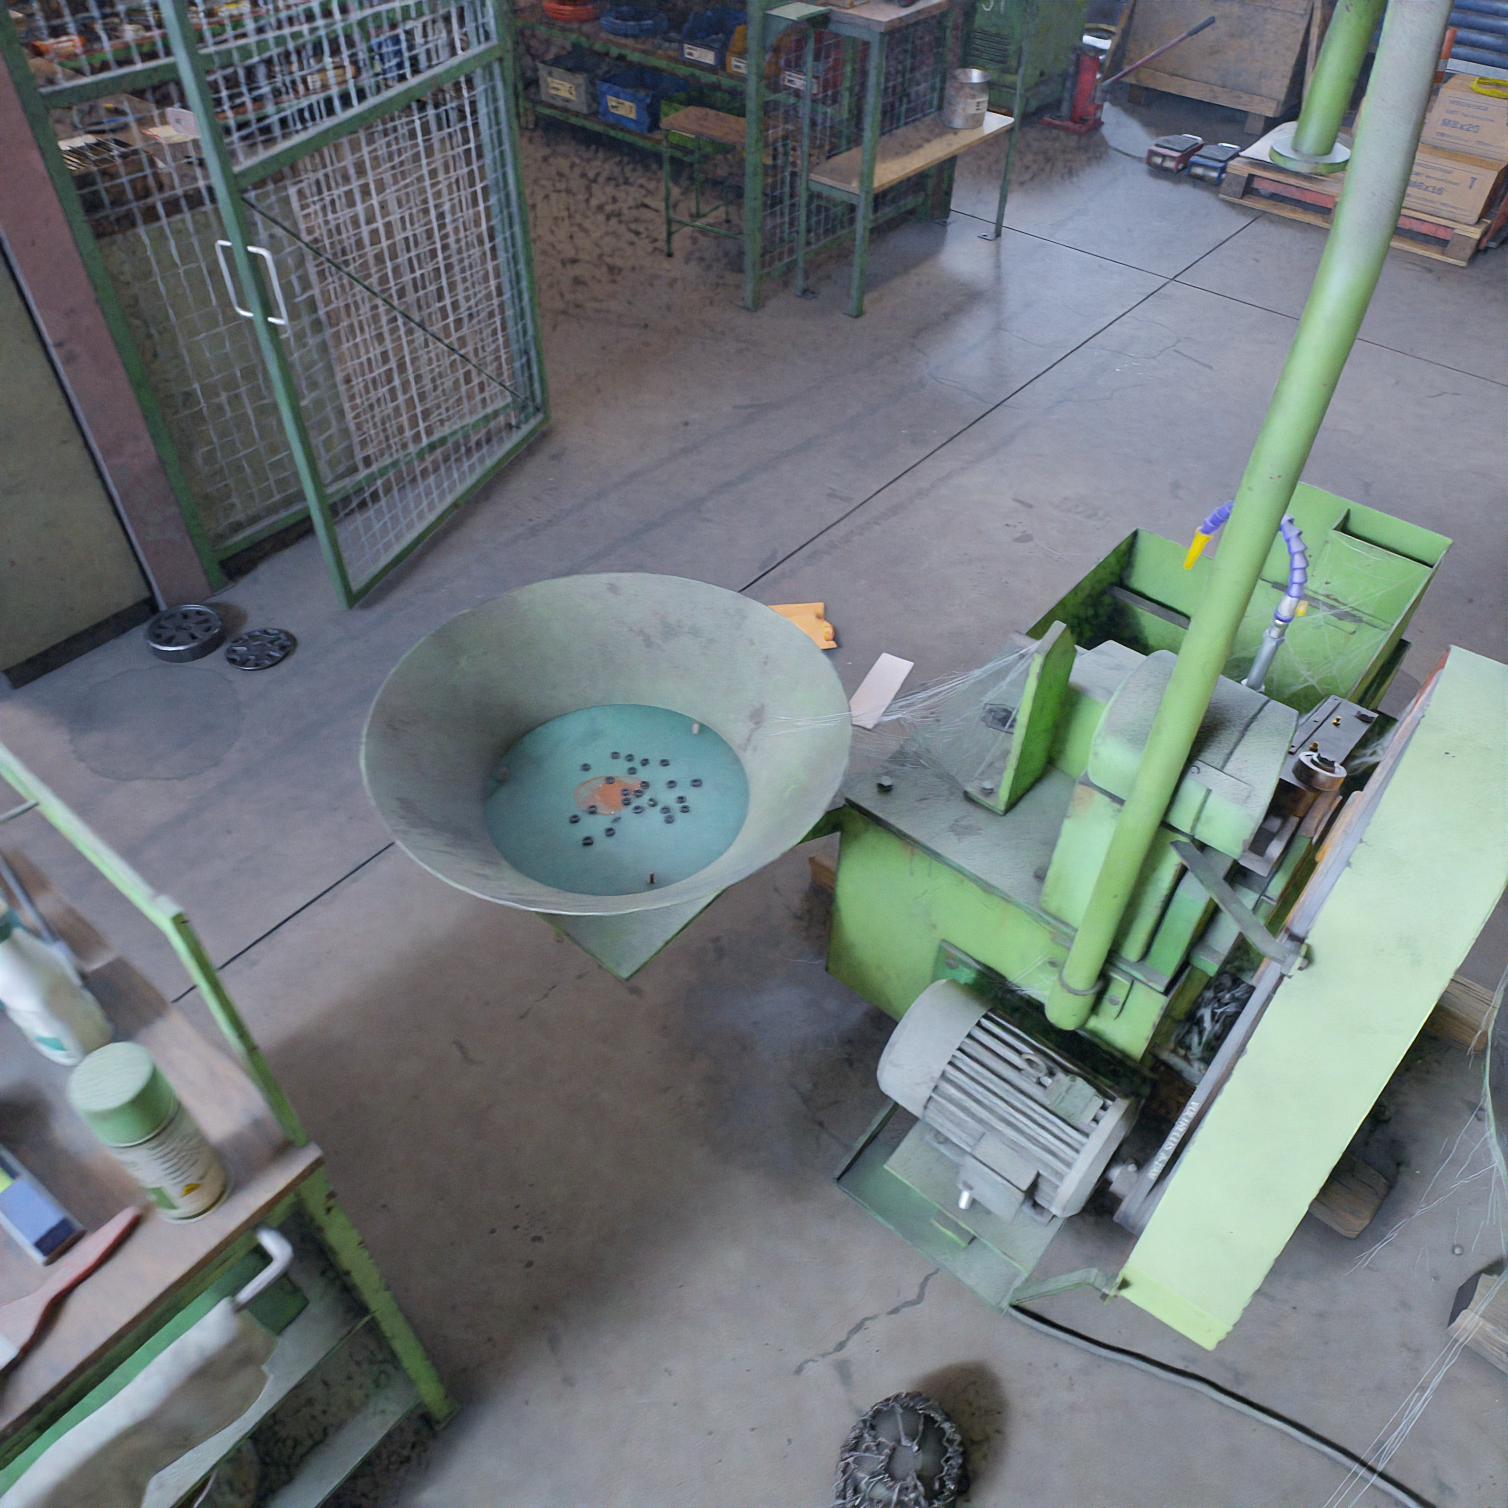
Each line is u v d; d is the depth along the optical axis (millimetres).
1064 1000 1559
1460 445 3544
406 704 1606
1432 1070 2069
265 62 5316
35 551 2547
